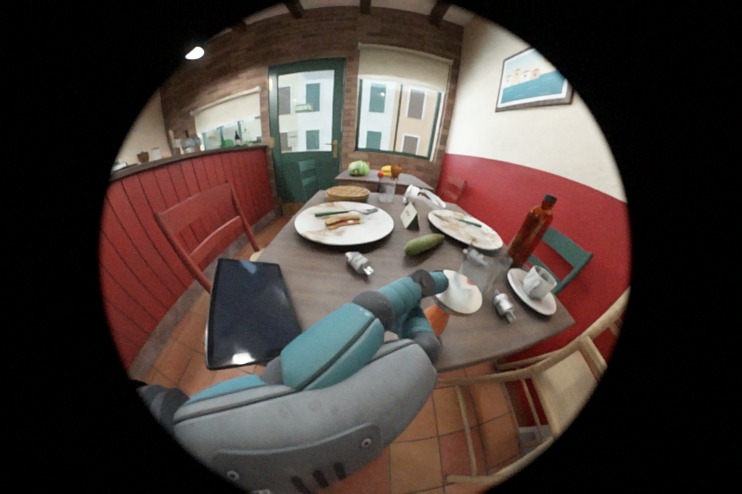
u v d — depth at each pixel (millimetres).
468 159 1146
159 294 543
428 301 231
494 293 230
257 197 1634
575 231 350
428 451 374
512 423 386
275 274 231
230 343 107
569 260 348
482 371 671
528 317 197
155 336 463
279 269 247
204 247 413
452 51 785
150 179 413
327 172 1820
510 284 269
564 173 364
